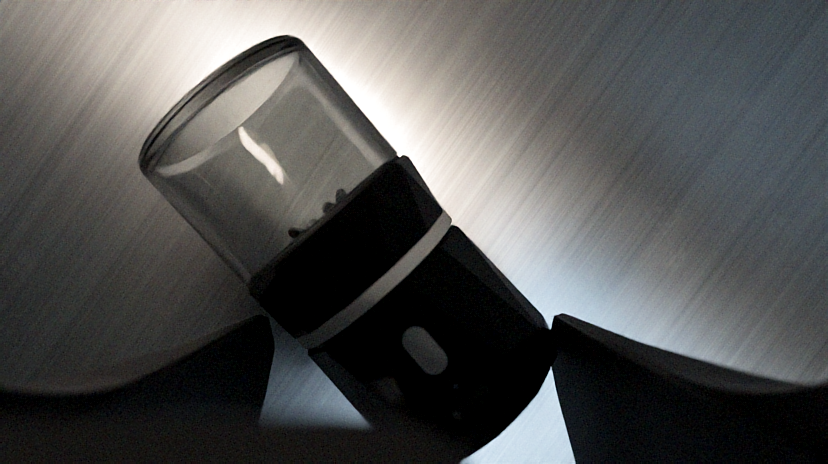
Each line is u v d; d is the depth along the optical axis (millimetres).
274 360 168
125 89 159
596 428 116
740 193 173
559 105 167
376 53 163
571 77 167
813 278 177
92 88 158
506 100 166
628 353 101
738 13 169
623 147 170
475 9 163
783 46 170
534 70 166
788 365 179
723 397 73
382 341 124
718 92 170
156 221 163
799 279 177
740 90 171
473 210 168
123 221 162
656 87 169
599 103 168
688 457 81
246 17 159
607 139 169
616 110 169
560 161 169
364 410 134
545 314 173
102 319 164
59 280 162
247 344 127
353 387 131
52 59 157
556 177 169
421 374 124
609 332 118
